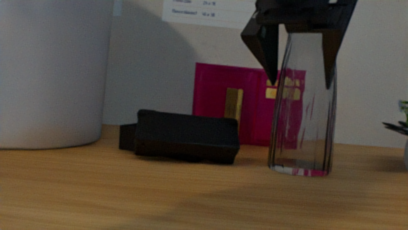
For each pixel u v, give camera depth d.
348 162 0.628
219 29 0.858
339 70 0.856
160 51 0.867
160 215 0.326
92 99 0.597
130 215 0.321
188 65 0.867
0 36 0.495
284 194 0.418
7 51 0.500
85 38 0.562
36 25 0.509
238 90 0.696
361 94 0.859
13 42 0.500
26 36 0.506
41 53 0.518
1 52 0.498
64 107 0.551
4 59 0.500
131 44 0.868
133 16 0.862
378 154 0.731
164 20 0.860
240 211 0.352
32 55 0.513
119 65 0.873
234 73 0.692
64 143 0.560
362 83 0.857
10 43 0.499
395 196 0.441
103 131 0.751
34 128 0.528
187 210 0.344
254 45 0.492
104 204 0.342
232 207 0.362
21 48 0.505
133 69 0.873
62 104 0.548
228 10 0.853
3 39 0.496
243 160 0.582
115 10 0.862
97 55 0.593
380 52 0.850
